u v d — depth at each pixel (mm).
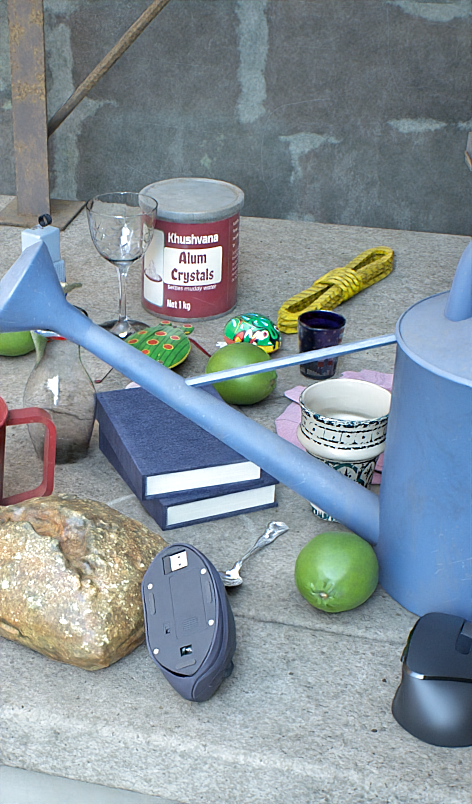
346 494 1070
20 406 1357
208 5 1722
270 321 1435
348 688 983
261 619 1060
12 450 1283
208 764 939
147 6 1742
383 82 1710
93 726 956
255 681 991
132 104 1823
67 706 972
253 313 1448
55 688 989
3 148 1904
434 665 934
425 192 1771
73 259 1680
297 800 932
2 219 1782
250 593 1083
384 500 1057
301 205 1834
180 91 1793
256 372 1035
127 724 954
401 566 1047
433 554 1014
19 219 1781
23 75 1692
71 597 981
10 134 1891
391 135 1748
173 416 1219
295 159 1805
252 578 1100
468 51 1659
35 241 1447
